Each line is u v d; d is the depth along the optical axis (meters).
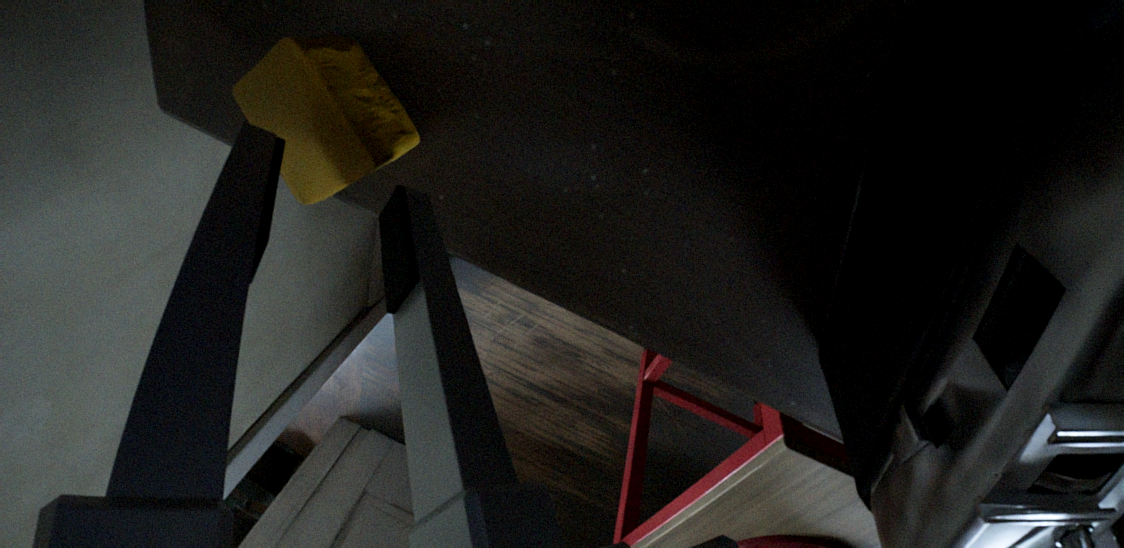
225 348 0.052
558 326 1.178
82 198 0.342
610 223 0.127
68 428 0.409
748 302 0.128
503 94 0.114
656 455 1.373
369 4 0.110
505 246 0.142
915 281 0.072
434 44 0.111
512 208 0.133
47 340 0.355
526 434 1.505
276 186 0.077
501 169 0.127
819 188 0.104
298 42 0.091
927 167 0.068
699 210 0.117
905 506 0.071
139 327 0.465
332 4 0.112
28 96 0.264
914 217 0.072
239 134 0.079
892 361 0.079
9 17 0.226
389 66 0.118
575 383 1.286
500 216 0.136
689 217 0.119
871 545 0.480
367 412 1.742
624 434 1.357
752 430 1.012
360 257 0.977
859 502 0.442
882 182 0.086
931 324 0.066
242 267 0.061
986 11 0.055
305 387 0.942
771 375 0.141
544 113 0.114
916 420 0.069
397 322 0.090
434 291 0.086
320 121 0.099
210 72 0.136
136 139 0.371
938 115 0.064
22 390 0.342
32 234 0.308
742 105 0.099
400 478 1.685
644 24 0.096
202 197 0.481
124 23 0.311
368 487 1.616
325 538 1.436
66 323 0.370
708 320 0.136
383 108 0.110
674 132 0.107
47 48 0.262
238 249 0.062
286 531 1.446
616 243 0.130
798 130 0.099
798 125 0.098
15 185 0.280
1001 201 0.051
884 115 0.084
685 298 0.134
